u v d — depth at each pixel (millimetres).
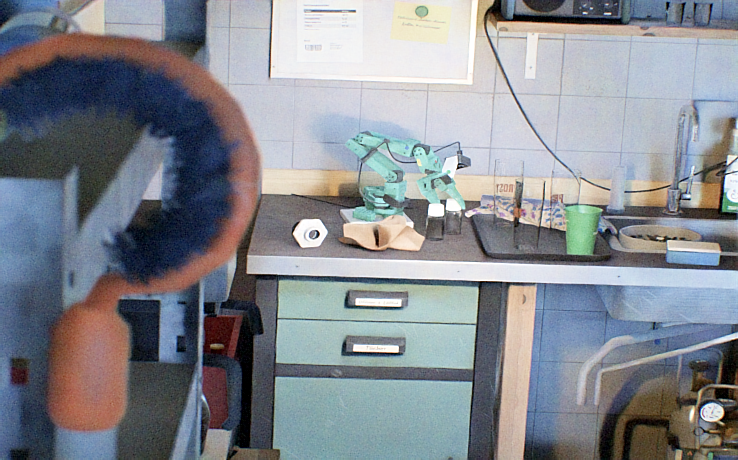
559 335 4433
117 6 4183
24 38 1084
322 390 3819
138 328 2469
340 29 4192
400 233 3774
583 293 4403
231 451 2631
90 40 661
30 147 989
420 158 3900
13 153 970
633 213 4238
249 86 4242
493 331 3791
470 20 4191
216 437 2644
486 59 4236
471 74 4225
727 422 3911
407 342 3793
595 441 4513
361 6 4178
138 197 1016
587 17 4041
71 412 692
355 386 3819
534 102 4268
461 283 3760
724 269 3721
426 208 4204
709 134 4299
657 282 3710
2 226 729
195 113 671
